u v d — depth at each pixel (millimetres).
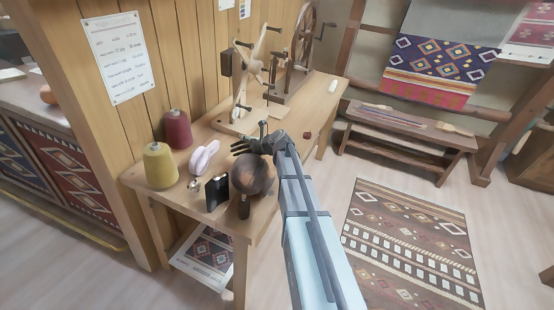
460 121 2442
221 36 1259
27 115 943
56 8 653
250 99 1504
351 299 388
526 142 2254
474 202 2048
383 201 1959
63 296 1317
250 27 1480
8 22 1120
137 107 949
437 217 1890
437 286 1507
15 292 1324
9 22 1123
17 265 1415
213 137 1200
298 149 1158
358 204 1914
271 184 885
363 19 2314
